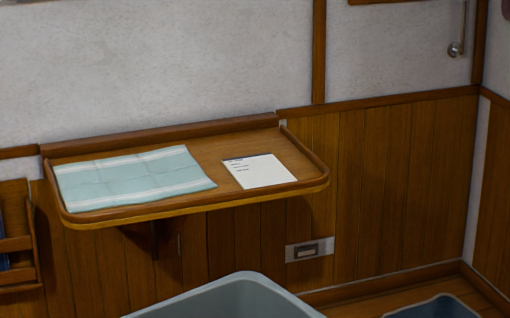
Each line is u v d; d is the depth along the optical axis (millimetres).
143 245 2694
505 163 2830
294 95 2681
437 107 2888
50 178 2254
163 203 2113
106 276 2691
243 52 2564
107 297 2722
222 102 2604
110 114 2491
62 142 2454
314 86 2672
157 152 2443
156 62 2479
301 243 2911
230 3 2488
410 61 2783
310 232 2906
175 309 1505
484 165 2959
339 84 2723
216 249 2796
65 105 2430
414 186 2983
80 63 2398
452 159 3000
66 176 2297
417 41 2763
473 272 3111
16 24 2287
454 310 2709
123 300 2747
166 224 2626
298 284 2970
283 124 2708
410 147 2912
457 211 3102
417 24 2738
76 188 2226
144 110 2524
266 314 1566
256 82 2618
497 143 2860
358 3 2616
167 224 2627
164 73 2501
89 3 2339
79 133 2479
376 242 3020
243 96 2621
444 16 2762
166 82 2515
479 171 3003
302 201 2841
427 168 2973
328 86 2711
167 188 2229
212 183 2252
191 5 2449
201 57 2523
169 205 2117
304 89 2685
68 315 2697
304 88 2684
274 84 2642
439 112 2899
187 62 2513
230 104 2616
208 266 2813
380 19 2683
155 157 2414
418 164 2952
